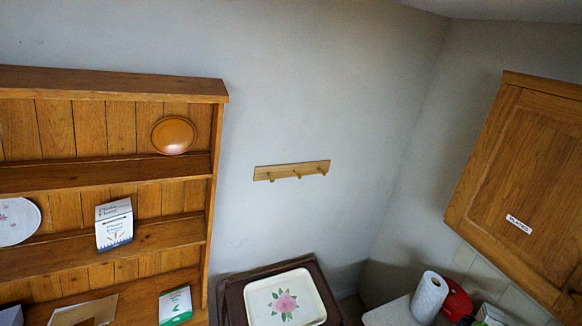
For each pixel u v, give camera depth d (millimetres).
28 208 855
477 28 1320
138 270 1142
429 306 1118
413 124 1646
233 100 1079
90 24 795
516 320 1104
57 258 847
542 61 1070
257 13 994
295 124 1257
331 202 1580
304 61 1154
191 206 1134
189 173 899
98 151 899
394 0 1200
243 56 1030
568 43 999
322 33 1142
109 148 910
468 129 1338
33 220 869
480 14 1161
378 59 1331
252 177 1261
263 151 1234
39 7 734
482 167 992
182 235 1015
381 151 1608
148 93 707
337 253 1804
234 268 1432
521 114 888
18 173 758
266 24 1023
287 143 1277
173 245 966
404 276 1673
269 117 1181
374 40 1277
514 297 1114
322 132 1348
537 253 828
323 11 1106
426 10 1329
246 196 1288
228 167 1184
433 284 1125
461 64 1389
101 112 860
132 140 933
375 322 1124
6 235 855
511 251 898
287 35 1077
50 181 750
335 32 1168
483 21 1294
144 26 855
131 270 1122
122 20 825
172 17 880
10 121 769
